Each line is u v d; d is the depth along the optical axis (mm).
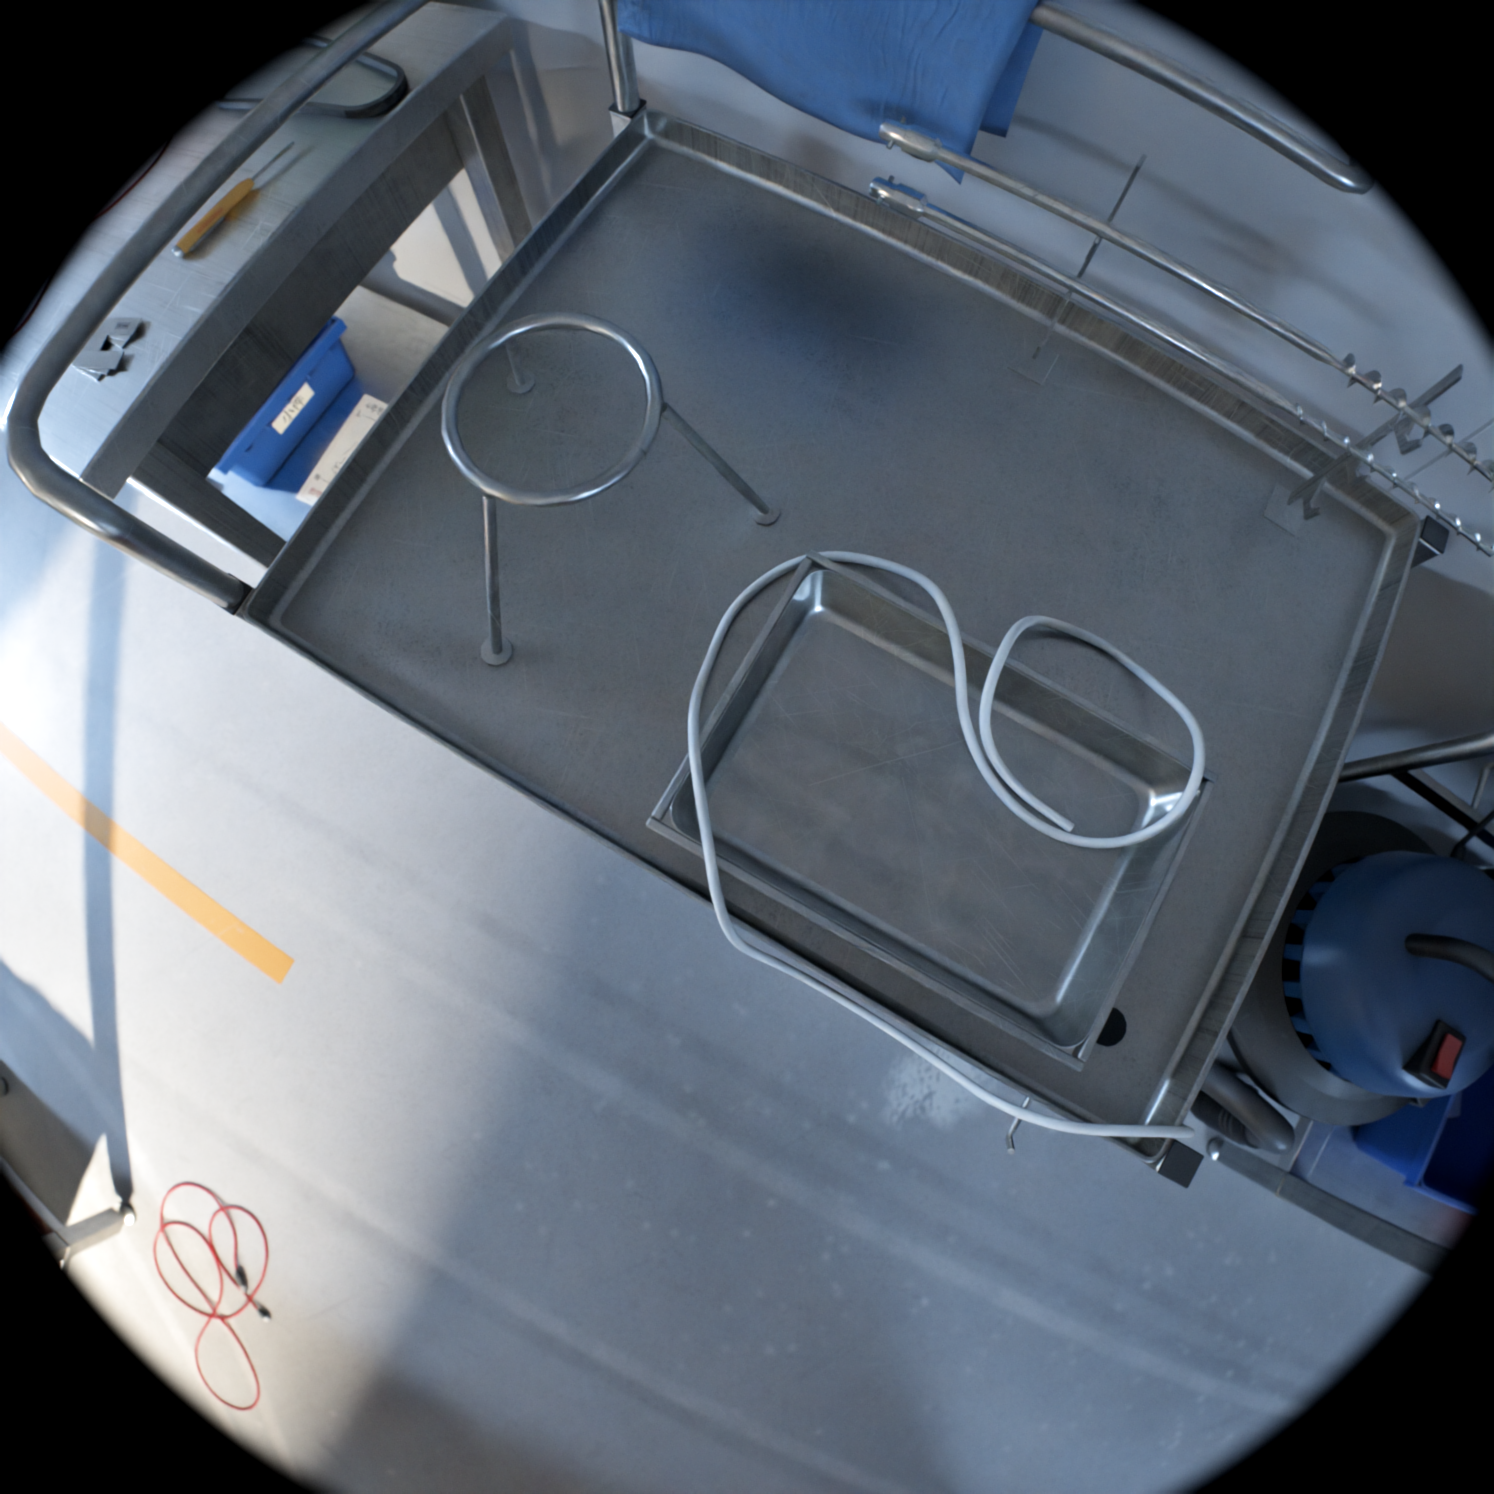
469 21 569
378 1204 1154
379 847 1246
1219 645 543
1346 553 557
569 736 527
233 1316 1111
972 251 562
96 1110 1165
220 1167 1157
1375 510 555
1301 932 775
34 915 1217
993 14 357
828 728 526
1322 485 515
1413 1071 590
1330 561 555
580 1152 1174
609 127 701
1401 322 458
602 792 521
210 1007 1199
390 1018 1202
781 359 575
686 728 529
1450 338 438
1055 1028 477
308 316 674
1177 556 553
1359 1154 988
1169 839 484
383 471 558
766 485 558
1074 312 563
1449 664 726
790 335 579
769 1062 1199
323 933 1222
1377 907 634
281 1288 1127
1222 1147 1142
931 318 583
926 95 431
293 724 1277
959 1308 1138
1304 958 686
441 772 1267
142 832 1244
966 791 520
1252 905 510
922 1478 1089
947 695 530
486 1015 1205
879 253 593
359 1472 1072
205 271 522
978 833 515
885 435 566
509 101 723
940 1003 501
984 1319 1135
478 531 551
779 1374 1120
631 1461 1092
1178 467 565
